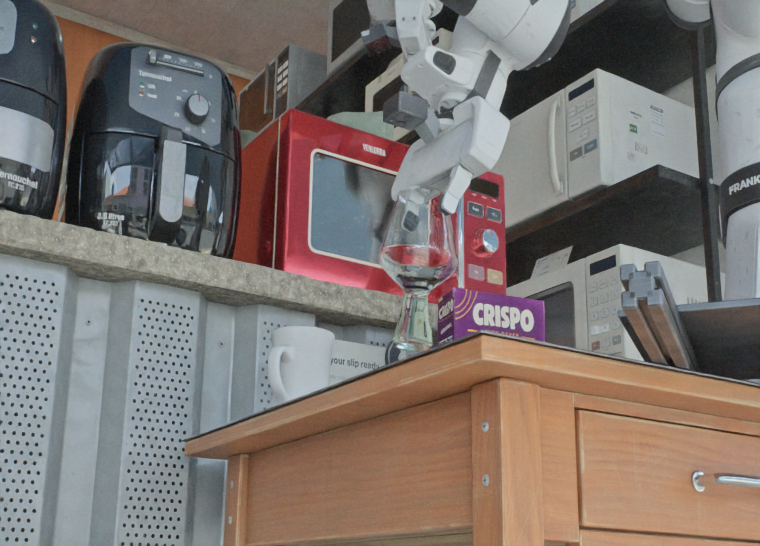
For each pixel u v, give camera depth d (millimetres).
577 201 2556
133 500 1326
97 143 1480
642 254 2429
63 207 1518
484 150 1126
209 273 1414
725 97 996
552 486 857
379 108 3610
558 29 1177
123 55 1533
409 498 955
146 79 1521
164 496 1351
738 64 1012
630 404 927
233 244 1571
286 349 1277
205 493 1423
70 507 1314
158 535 1336
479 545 829
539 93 2995
